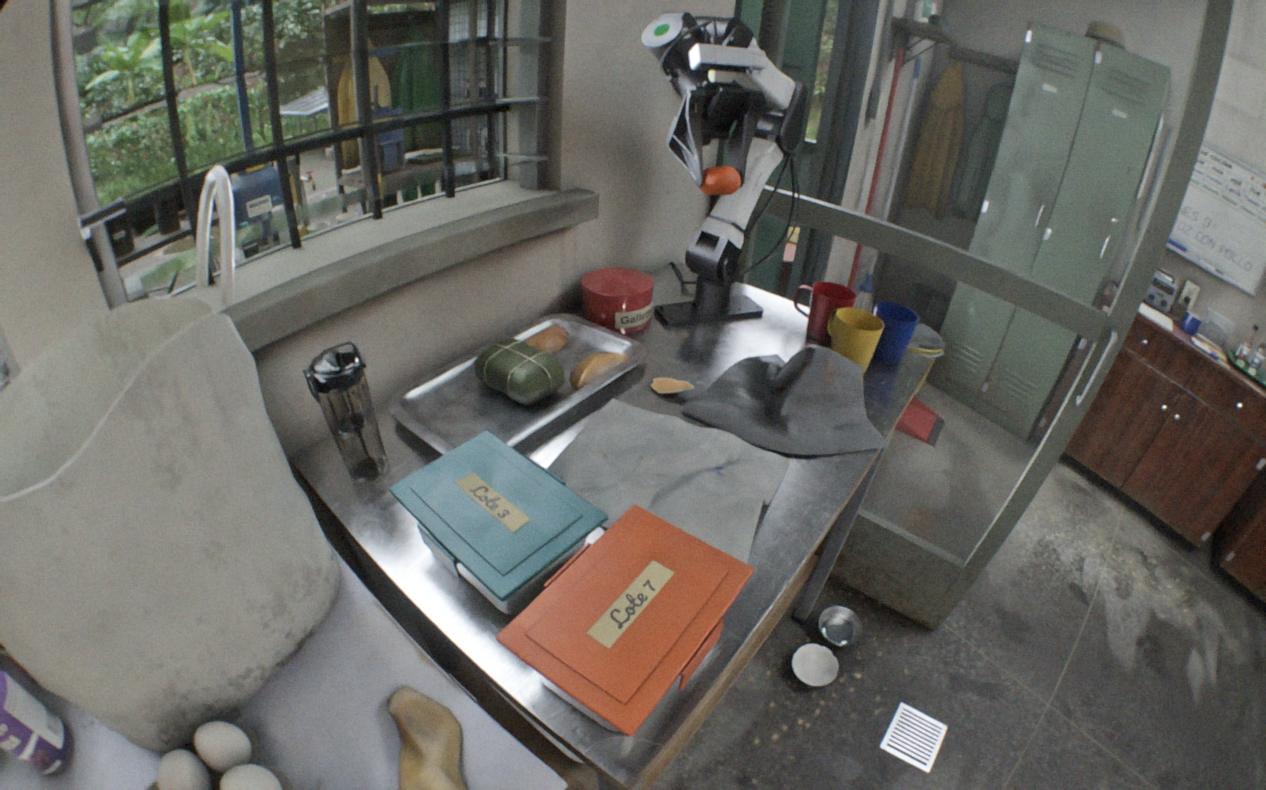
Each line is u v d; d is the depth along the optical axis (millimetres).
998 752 1150
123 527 216
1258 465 1374
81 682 194
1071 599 1559
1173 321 1670
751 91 578
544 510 487
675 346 879
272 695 351
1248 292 1424
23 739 176
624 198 941
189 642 271
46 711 220
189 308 308
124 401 207
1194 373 1522
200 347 248
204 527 269
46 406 222
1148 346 1652
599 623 402
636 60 780
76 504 186
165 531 243
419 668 402
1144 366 1693
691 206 1127
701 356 862
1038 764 1109
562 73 686
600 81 748
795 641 1420
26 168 196
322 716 350
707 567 455
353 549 694
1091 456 2012
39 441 223
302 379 584
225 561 293
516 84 743
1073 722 1199
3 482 192
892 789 1089
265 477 327
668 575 444
